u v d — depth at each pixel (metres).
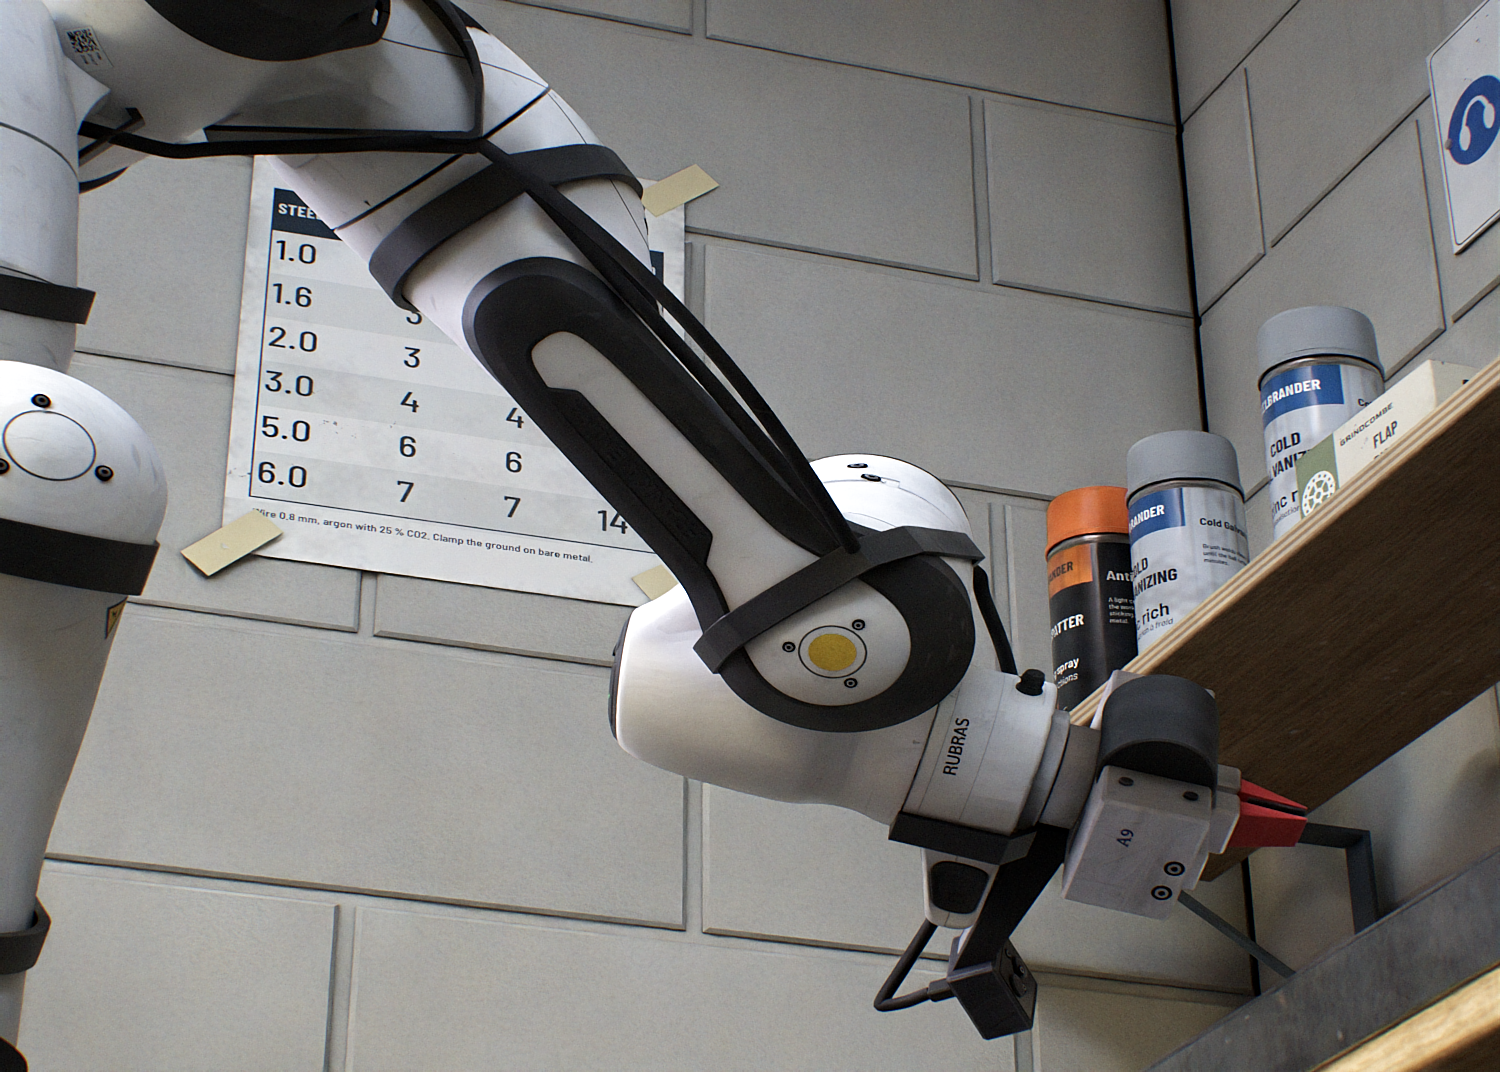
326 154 1.477
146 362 2.296
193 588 2.213
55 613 1.153
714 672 1.492
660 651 1.572
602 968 2.160
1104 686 2.028
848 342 2.485
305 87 1.452
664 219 2.491
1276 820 1.594
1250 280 2.532
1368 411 1.871
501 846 2.183
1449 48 2.324
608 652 2.284
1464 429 1.733
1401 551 1.849
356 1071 2.073
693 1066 2.144
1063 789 1.582
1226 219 2.591
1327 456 1.898
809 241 2.524
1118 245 2.616
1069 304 2.575
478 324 1.464
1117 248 2.614
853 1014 2.198
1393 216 2.354
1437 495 1.794
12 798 1.160
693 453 1.456
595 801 2.222
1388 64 2.408
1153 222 2.640
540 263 1.461
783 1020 2.180
